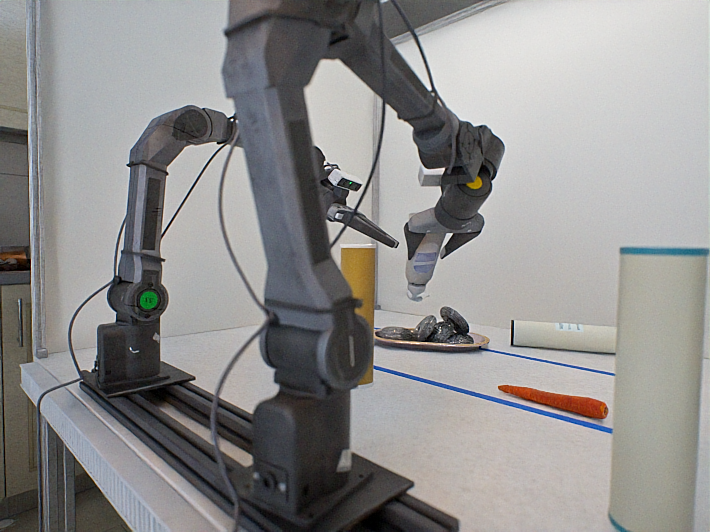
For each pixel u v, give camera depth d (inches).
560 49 47.52
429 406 26.71
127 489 18.04
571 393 29.47
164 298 26.61
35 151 36.18
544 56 48.72
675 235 40.82
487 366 35.82
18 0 67.36
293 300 14.05
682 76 40.17
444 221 25.48
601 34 44.71
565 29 47.12
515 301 51.72
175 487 17.58
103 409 25.50
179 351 39.30
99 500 68.27
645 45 42.10
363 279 29.37
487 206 53.92
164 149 26.53
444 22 56.64
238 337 45.49
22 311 61.39
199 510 16.13
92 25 39.22
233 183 49.76
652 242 42.09
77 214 39.03
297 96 12.85
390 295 65.10
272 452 13.64
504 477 18.61
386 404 26.94
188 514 15.96
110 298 26.99
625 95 43.36
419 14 126.62
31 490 65.50
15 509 64.18
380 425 23.79
